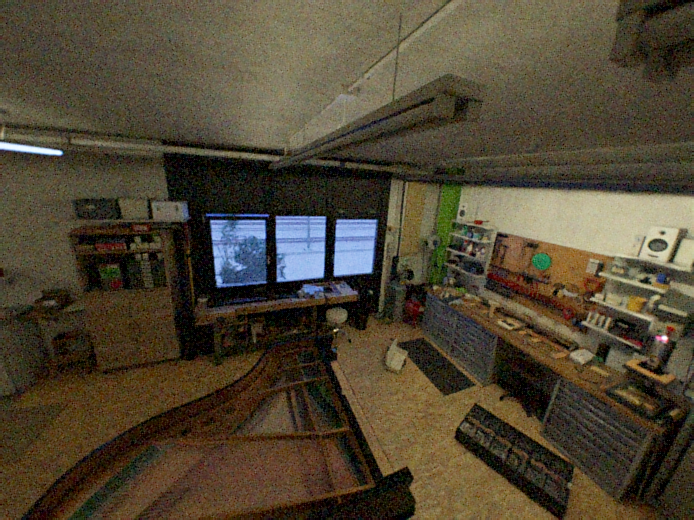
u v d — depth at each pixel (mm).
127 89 1229
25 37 764
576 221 3032
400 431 2791
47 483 2096
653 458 2151
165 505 1298
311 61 840
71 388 3043
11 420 2593
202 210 3633
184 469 1519
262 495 1420
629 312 2440
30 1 593
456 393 3364
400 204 4867
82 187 3069
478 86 425
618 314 2711
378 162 4446
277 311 4526
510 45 672
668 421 2001
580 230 2999
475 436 2637
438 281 5050
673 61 228
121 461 1497
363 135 693
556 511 2092
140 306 3215
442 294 4174
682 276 2282
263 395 2022
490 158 2961
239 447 1615
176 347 3520
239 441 1655
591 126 1366
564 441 2623
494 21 581
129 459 1511
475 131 1678
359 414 2144
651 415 2024
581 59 712
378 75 917
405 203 4904
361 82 939
